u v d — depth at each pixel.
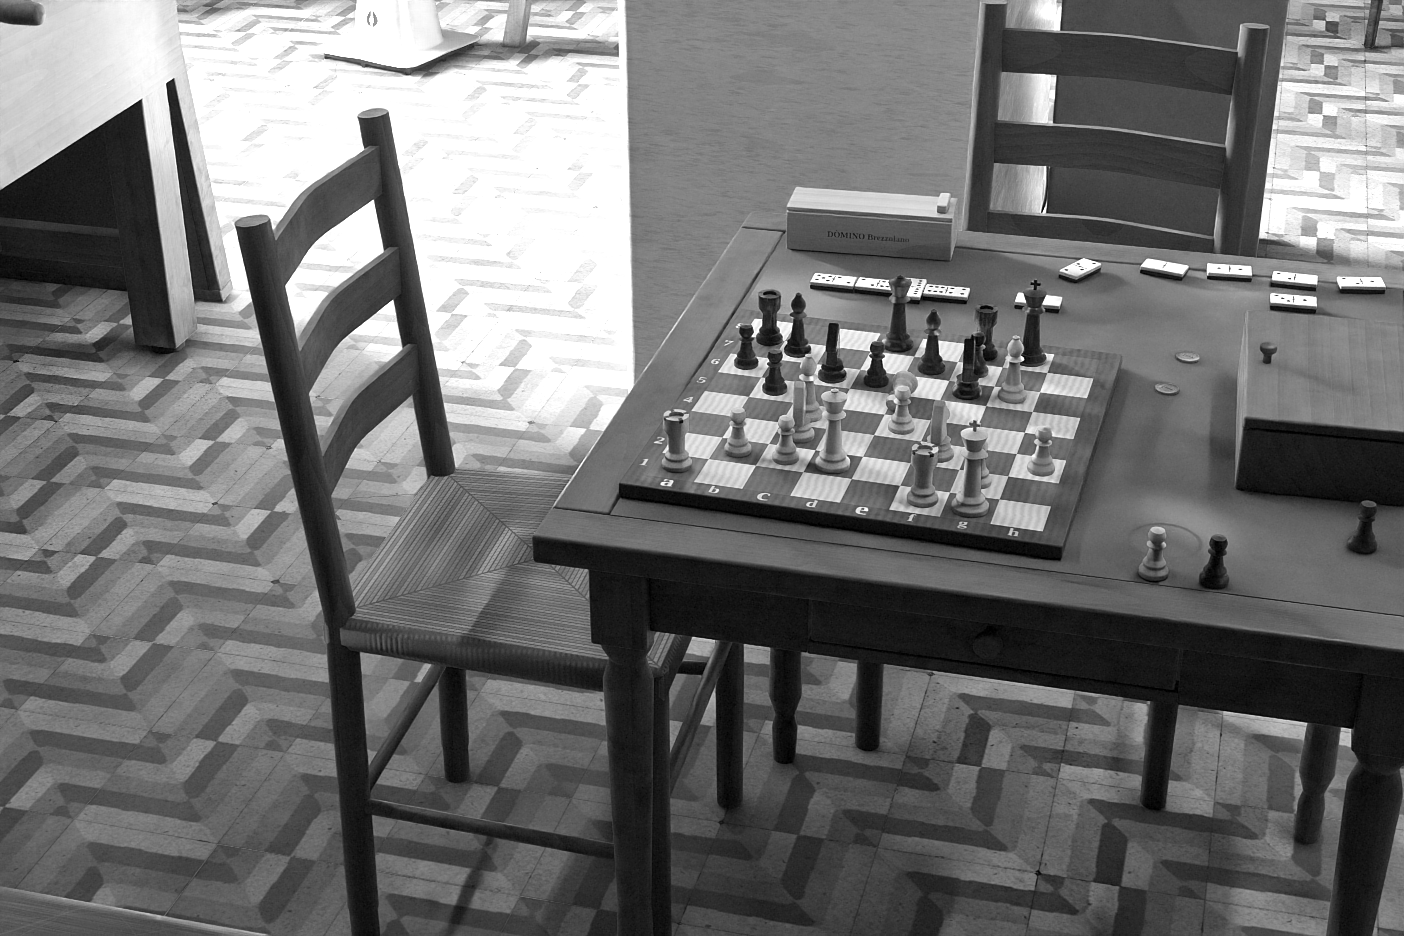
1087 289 2.328
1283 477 1.910
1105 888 2.583
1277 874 2.604
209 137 4.990
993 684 2.970
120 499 3.453
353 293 2.343
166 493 3.471
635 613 1.917
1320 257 4.313
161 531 3.362
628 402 2.089
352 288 2.340
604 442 2.015
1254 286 2.332
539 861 2.634
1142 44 2.707
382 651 2.277
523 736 2.868
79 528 3.371
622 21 3.331
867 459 1.951
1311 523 1.873
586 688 2.225
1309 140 4.927
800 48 3.270
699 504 1.900
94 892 2.587
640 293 3.538
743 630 1.909
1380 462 1.882
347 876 2.447
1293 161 4.806
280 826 2.699
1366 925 1.881
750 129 3.353
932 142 3.285
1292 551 1.831
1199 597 1.764
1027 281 2.348
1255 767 2.797
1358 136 4.951
